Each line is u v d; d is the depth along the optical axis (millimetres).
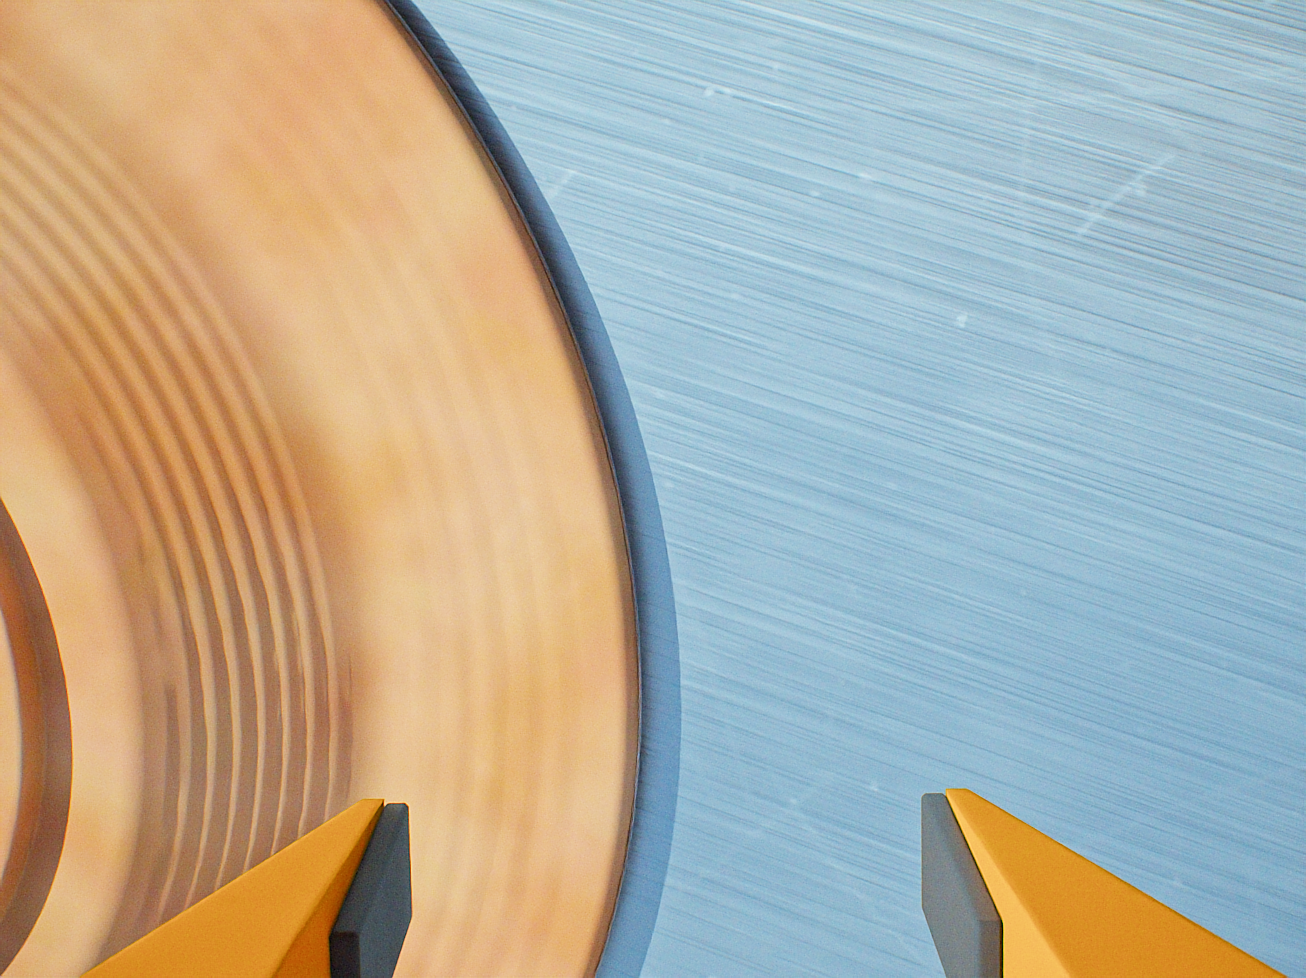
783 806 315
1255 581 284
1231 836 295
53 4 308
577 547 306
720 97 289
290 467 311
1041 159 278
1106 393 284
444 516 311
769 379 298
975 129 280
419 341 305
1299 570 282
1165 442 283
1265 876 295
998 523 293
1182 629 289
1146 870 300
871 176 286
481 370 303
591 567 307
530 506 307
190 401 306
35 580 307
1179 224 275
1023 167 279
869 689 306
